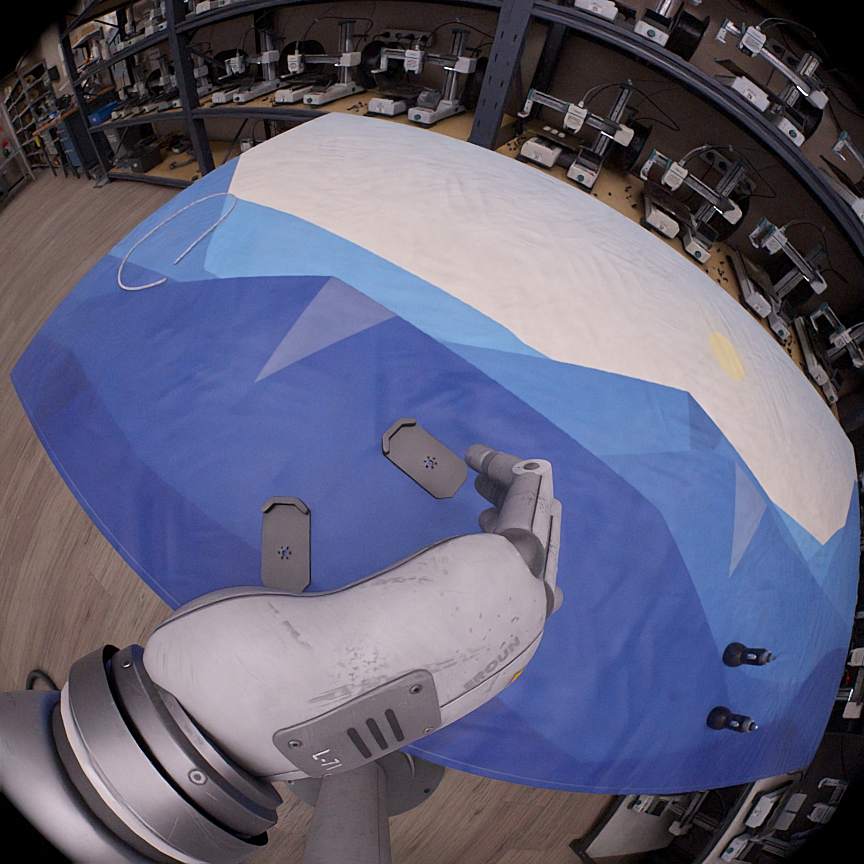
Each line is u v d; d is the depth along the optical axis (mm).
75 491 221
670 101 665
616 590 267
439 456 288
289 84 1008
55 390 250
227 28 790
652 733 211
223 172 426
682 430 345
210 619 56
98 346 279
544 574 108
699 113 632
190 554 229
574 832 622
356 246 373
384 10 715
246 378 293
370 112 835
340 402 297
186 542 232
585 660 240
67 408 247
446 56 646
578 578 268
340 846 277
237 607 60
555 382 338
